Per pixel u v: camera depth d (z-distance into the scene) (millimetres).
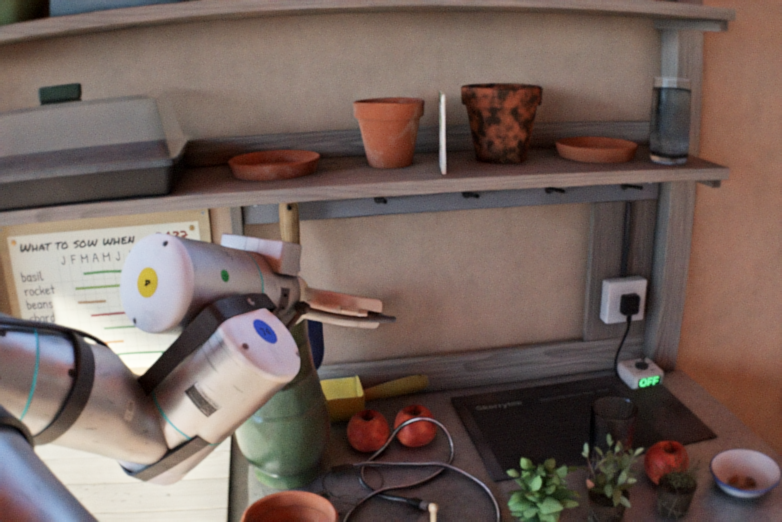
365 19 1148
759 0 1247
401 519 976
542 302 1366
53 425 547
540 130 1225
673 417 1191
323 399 1059
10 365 514
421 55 1182
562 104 1249
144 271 652
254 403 646
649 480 1026
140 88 1120
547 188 1252
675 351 1364
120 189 918
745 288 1446
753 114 1321
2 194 885
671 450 1007
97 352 603
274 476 1042
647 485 1014
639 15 1082
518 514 891
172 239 649
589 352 1378
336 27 1145
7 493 267
